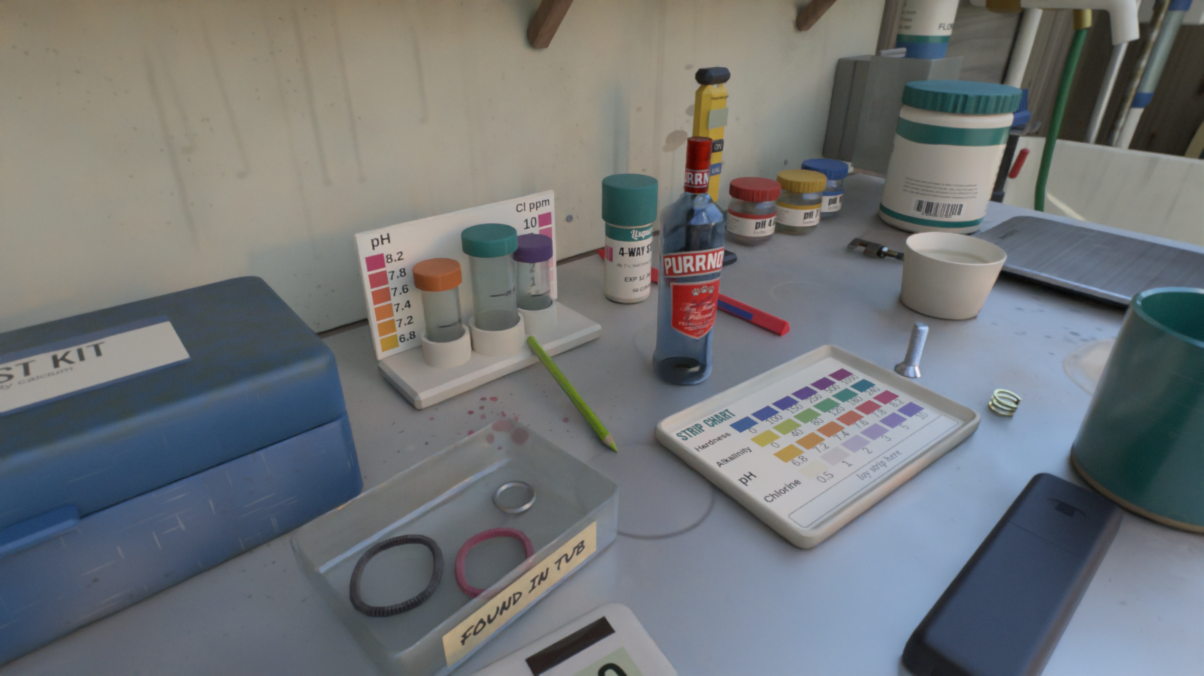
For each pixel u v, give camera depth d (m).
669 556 0.298
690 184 0.373
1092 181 1.167
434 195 0.506
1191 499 0.302
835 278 0.582
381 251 0.401
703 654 0.254
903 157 0.669
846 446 0.363
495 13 0.484
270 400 0.277
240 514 0.288
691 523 0.316
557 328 0.470
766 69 0.710
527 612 0.271
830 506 0.321
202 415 0.261
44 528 0.230
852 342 0.477
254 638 0.260
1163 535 0.310
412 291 0.426
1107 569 0.292
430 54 0.464
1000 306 0.531
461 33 0.473
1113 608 0.273
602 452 0.364
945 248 0.543
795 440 0.367
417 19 0.449
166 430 0.254
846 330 0.494
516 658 0.231
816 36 0.747
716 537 0.308
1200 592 0.281
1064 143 1.186
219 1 0.373
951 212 0.659
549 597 0.278
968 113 0.614
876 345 0.473
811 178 0.658
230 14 0.379
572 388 0.400
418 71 0.463
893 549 0.302
